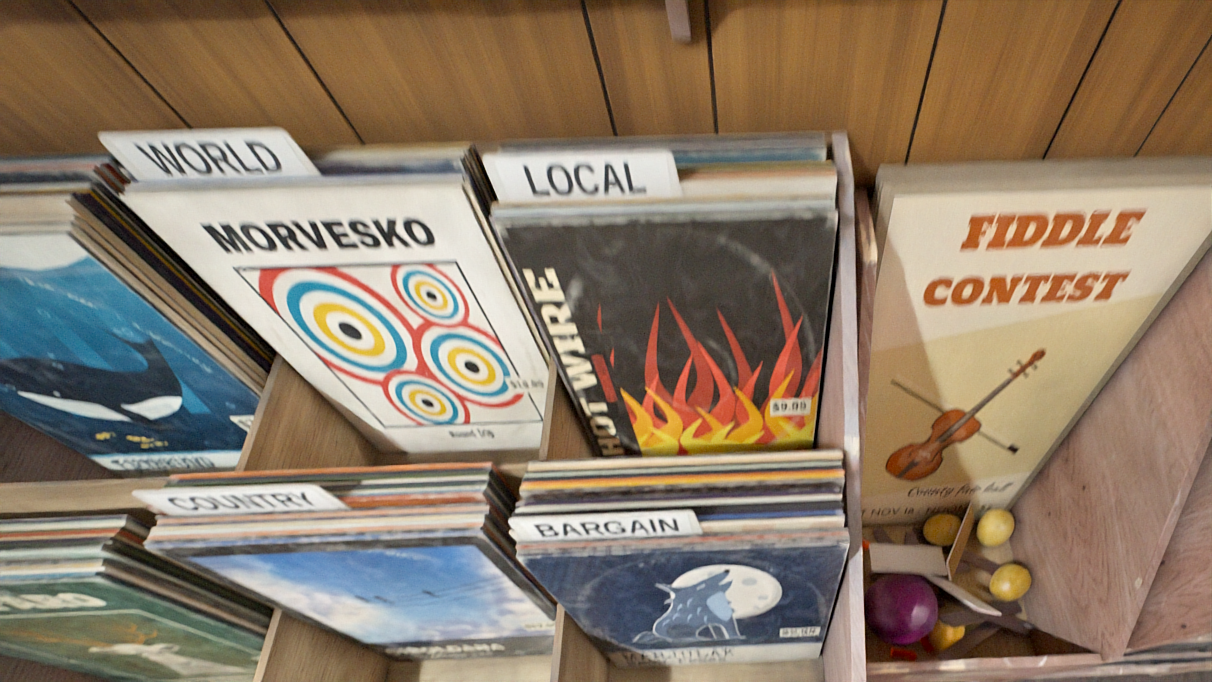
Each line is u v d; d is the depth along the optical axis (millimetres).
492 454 683
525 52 388
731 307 469
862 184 495
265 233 435
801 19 378
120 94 401
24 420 552
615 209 403
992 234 515
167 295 462
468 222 435
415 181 413
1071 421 771
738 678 681
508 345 544
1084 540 779
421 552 437
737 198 409
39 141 428
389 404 608
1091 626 772
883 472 862
